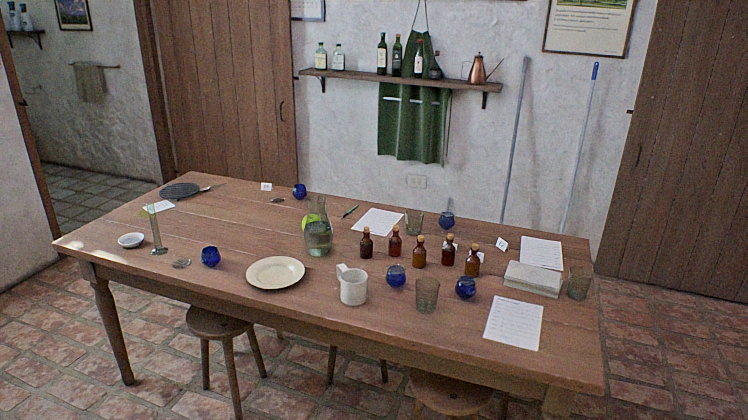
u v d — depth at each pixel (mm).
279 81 3179
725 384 2095
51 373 2077
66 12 3713
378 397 2029
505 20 2654
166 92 3504
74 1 3640
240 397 2007
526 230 1856
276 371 2154
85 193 3912
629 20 2428
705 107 2353
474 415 1672
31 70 4133
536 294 1466
